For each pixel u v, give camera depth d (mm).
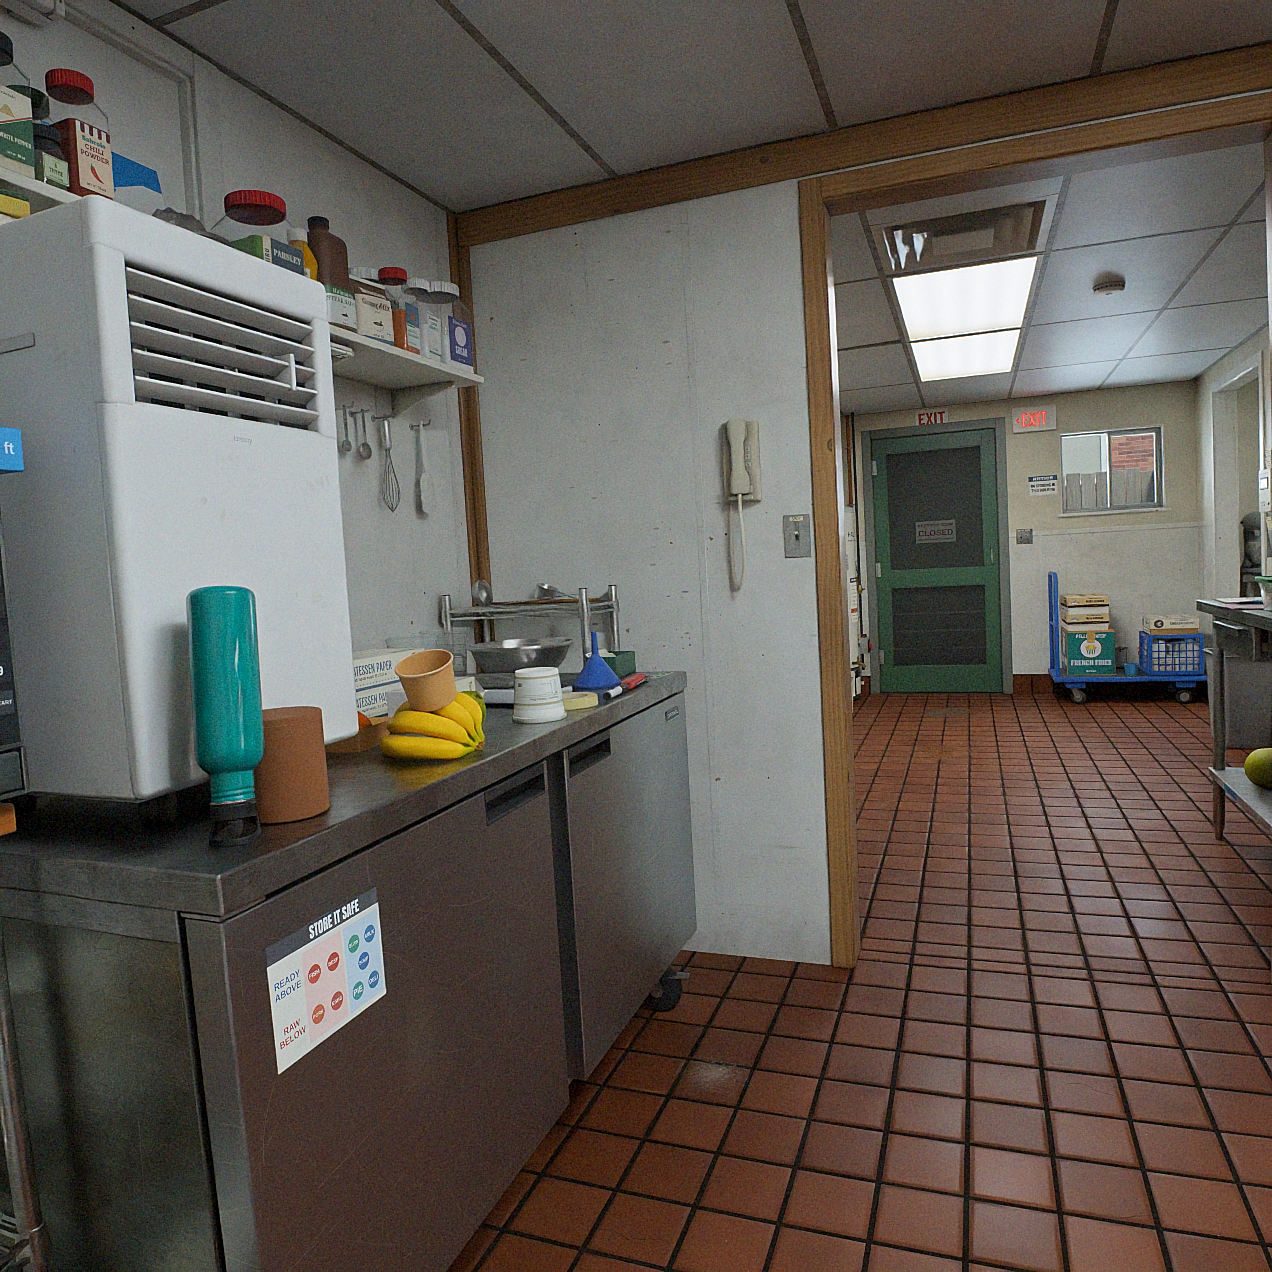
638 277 2494
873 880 3092
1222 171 2603
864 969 2429
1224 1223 1423
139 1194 932
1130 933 2536
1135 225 3046
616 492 2574
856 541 7123
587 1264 1437
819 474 2352
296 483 1206
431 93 1969
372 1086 1061
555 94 2018
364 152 2236
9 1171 937
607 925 1752
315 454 1243
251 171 1911
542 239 2587
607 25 1762
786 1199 1563
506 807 1414
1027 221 2981
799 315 2346
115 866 898
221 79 1832
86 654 984
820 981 2377
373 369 2119
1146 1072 1861
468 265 2667
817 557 2373
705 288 2429
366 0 1634
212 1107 884
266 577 1150
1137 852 3190
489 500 2724
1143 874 2976
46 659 1009
